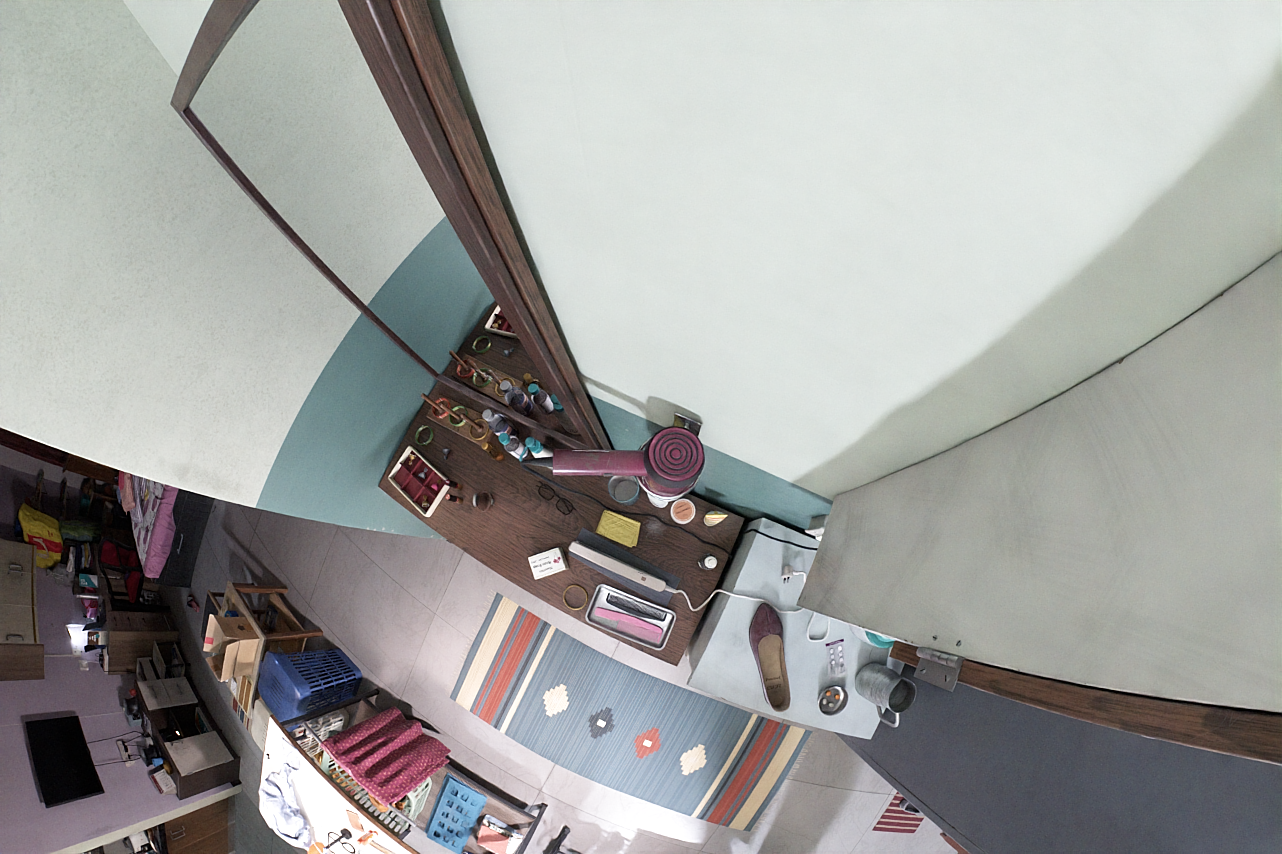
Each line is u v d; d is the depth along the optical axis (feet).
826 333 0.806
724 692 2.318
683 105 0.447
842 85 0.316
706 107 0.437
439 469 3.309
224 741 3.128
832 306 0.721
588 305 1.181
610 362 1.534
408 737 3.598
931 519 0.884
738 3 0.259
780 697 2.181
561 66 0.425
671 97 0.439
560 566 2.915
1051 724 0.846
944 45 0.192
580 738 4.369
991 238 0.382
